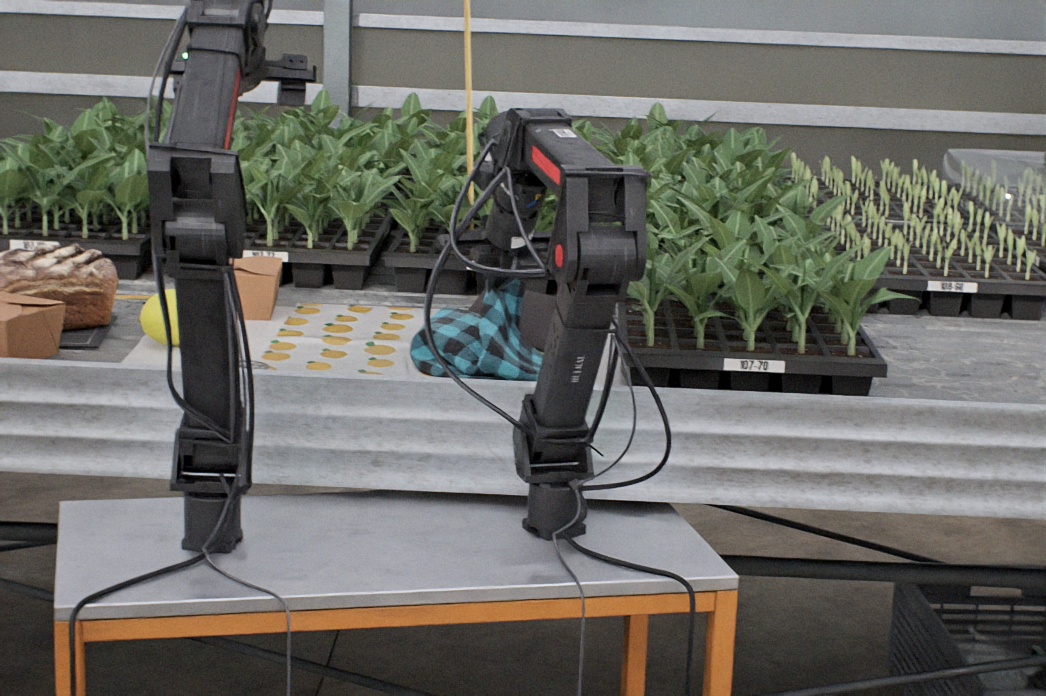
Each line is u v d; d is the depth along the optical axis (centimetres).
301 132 334.1
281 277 273.4
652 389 193.2
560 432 202.6
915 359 244.4
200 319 187.0
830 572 239.8
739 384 219.0
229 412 193.5
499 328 224.2
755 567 239.9
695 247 217.9
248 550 197.5
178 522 205.5
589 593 192.4
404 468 215.2
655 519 213.0
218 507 195.3
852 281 218.3
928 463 213.2
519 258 221.6
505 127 207.7
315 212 274.2
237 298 182.4
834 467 213.6
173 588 185.8
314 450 214.9
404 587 188.6
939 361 244.3
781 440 213.0
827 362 214.7
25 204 301.5
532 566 196.1
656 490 214.8
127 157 311.8
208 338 188.3
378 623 188.0
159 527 203.6
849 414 212.1
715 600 196.0
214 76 185.7
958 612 354.3
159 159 177.5
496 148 214.9
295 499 215.0
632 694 230.8
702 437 213.2
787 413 212.3
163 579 188.2
